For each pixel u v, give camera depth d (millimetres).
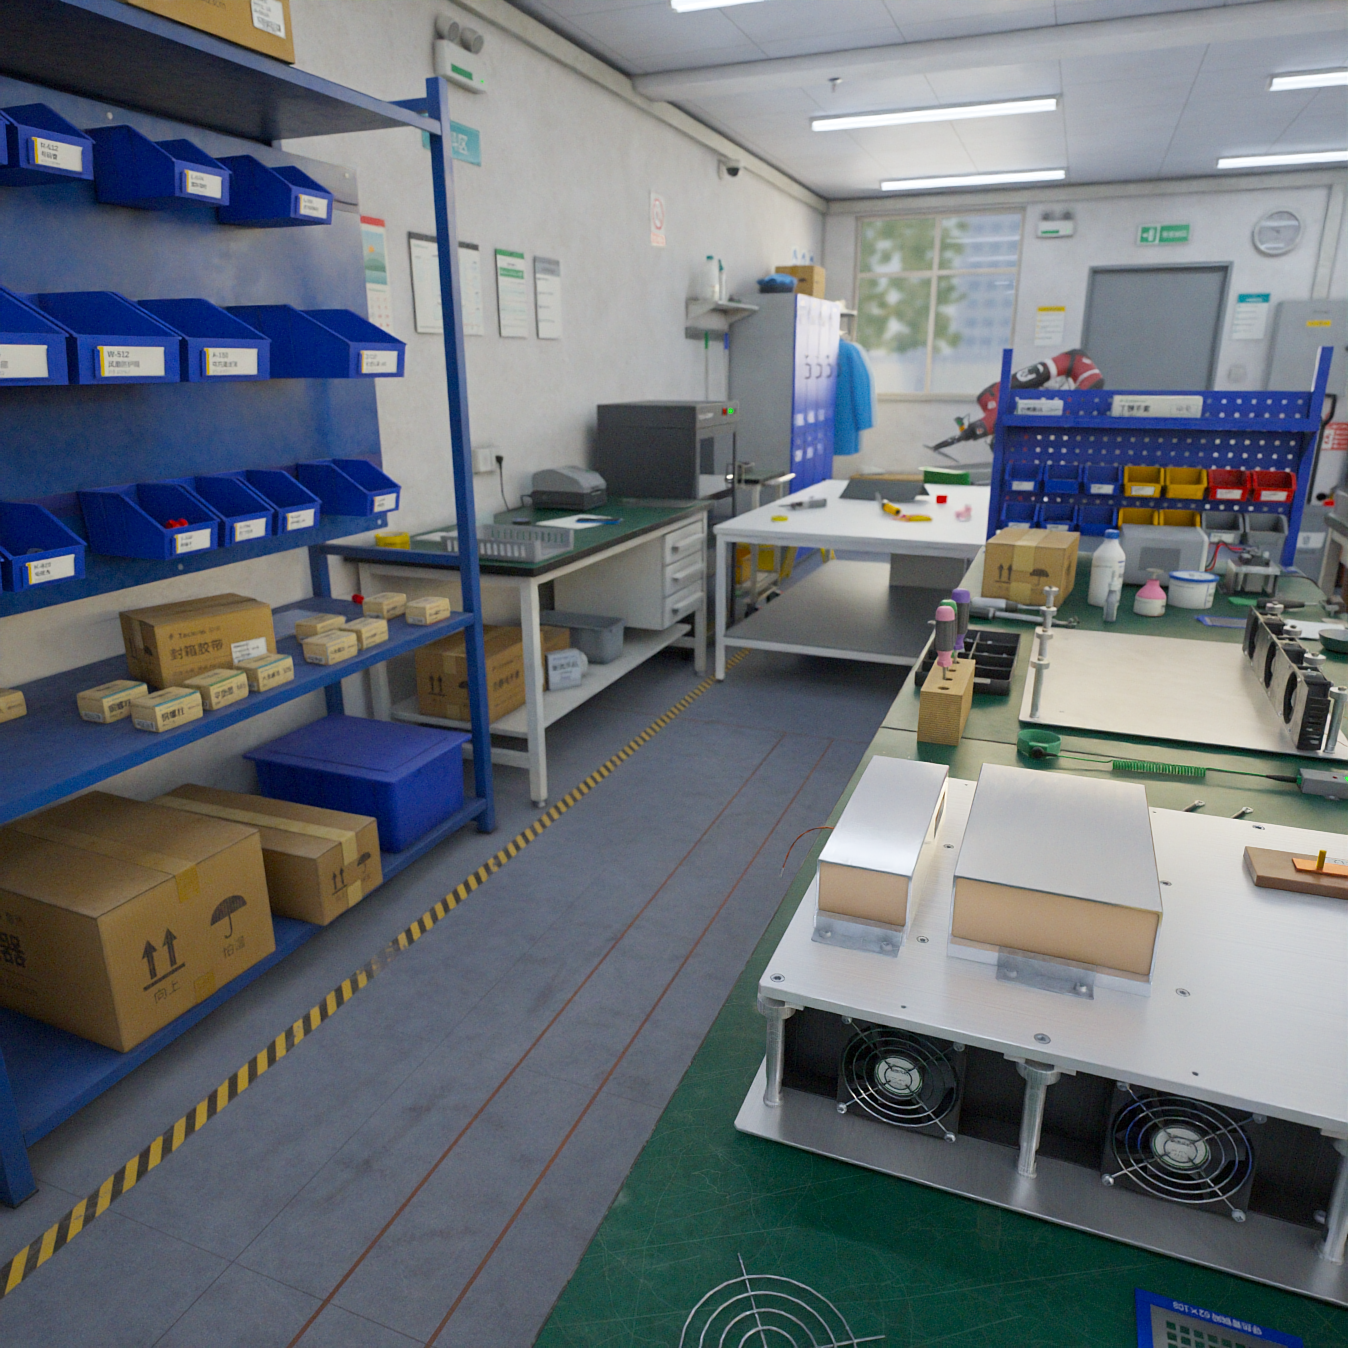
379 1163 1754
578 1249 1583
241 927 2083
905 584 5256
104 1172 1736
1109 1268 648
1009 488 2970
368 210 3096
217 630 2165
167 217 2029
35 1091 1762
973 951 765
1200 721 1607
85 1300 1498
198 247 2107
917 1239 670
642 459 4483
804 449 6654
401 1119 1856
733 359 6360
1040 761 1473
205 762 2728
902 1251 660
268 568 2867
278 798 2715
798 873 1152
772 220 6910
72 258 1851
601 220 4546
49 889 1859
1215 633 2167
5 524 1757
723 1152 744
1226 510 2890
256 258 2256
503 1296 1503
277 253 2312
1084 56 4326
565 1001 2199
